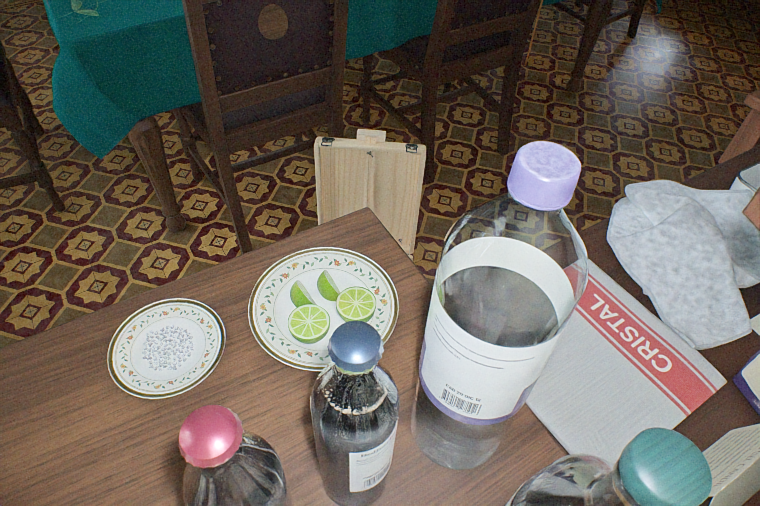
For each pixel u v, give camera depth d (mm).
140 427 497
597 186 2040
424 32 1665
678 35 2880
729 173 896
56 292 1633
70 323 567
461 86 2459
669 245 736
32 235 1781
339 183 1556
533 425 511
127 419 501
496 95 2422
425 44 1759
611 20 2609
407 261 640
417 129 1944
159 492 460
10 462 470
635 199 819
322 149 1473
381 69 2532
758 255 766
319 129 2211
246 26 1242
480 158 2124
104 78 1261
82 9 1268
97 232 1800
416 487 470
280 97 1546
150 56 1278
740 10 3128
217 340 542
